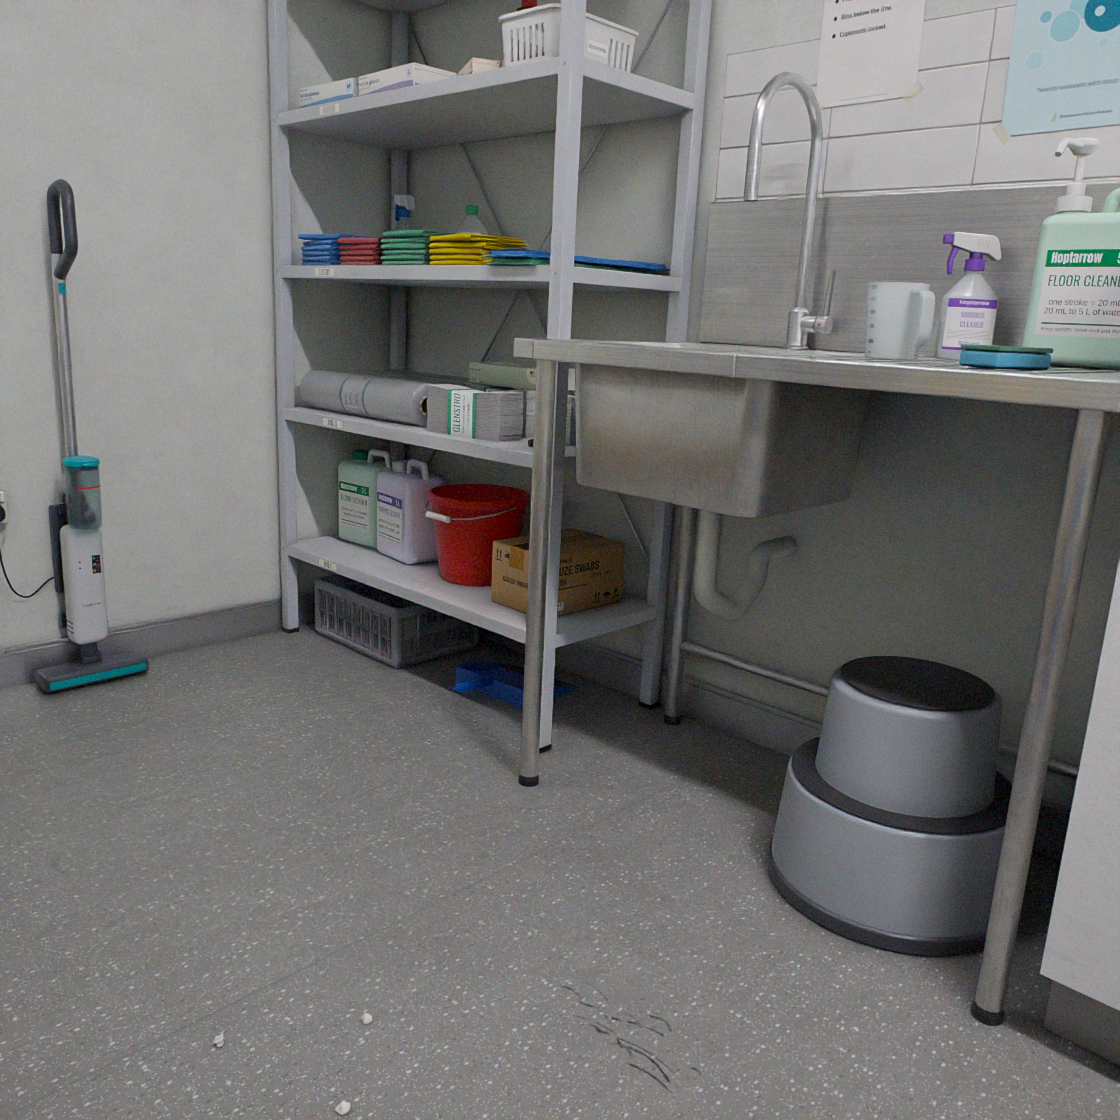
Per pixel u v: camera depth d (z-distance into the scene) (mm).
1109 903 1222
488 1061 1261
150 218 2397
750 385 1565
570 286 1933
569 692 2517
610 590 2352
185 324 2512
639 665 2485
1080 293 1507
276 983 1386
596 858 1748
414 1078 1227
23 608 2368
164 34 2335
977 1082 1266
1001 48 1700
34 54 2150
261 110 2542
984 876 1512
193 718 2250
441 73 2256
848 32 1883
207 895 1584
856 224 1902
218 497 2674
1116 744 1190
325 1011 1336
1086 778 1220
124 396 2439
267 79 2537
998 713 1544
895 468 1943
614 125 2307
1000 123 1716
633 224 2309
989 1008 1369
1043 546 1768
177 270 2470
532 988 1402
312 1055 1257
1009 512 1801
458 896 1614
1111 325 1484
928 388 1271
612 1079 1241
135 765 2011
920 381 1277
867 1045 1322
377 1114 1170
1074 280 1511
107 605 2514
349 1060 1251
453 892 1625
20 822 1774
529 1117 1176
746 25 2032
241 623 2792
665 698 2437
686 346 2077
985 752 1532
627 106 2095
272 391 2727
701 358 1512
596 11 2296
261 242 2615
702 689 2349
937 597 1920
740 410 1585
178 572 2635
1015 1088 1259
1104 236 1478
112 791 1901
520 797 1956
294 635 2848
